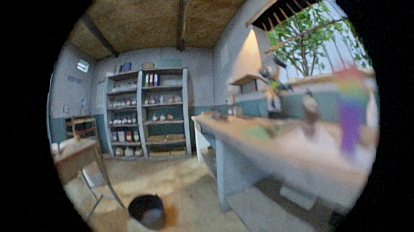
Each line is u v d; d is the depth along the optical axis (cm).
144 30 104.8
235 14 100.0
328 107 31.4
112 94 126.5
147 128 174.7
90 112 111.4
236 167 59.3
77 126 62.2
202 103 217.4
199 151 155.0
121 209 35.2
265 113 88.3
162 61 153.7
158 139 161.5
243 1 70.5
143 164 136.3
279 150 16.9
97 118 124.3
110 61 126.1
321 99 35.9
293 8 33.5
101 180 51.5
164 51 178.4
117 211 29.7
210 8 89.5
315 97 40.1
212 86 223.4
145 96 169.5
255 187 62.3
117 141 133.7
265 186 60.5
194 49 202.4
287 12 43.3
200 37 166.5
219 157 60.5
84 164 18.2
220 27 137.1
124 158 133.0
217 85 203.7
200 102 215.8
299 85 50.7
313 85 40.1
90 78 96.5
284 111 67.1
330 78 26.5
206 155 133.6
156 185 91.5
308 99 29.0
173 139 171.6
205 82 217.1
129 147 148.8
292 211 27.4
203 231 39.6
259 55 83.6
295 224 16.9
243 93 120.7
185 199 76.5
